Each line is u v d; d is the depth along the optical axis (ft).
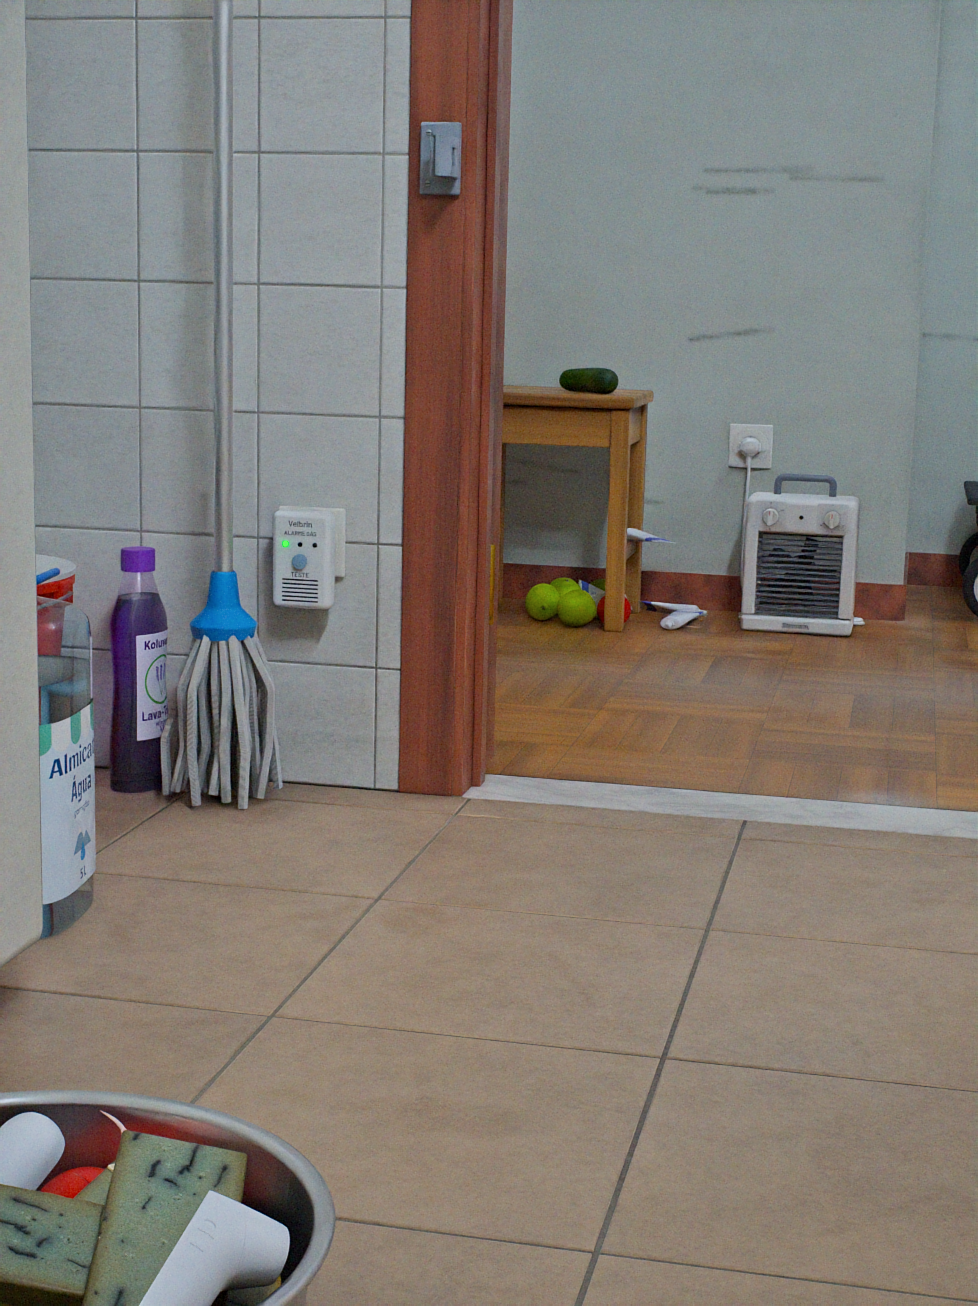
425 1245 4.062
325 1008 5.378
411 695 7.607
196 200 7.460
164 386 7.620
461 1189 4.318
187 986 5.518
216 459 7.283
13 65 4.805
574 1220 4.188
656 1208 4.252
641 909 6.312
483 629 7.690
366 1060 5.024
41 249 7.628
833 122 11.677
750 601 11.569
